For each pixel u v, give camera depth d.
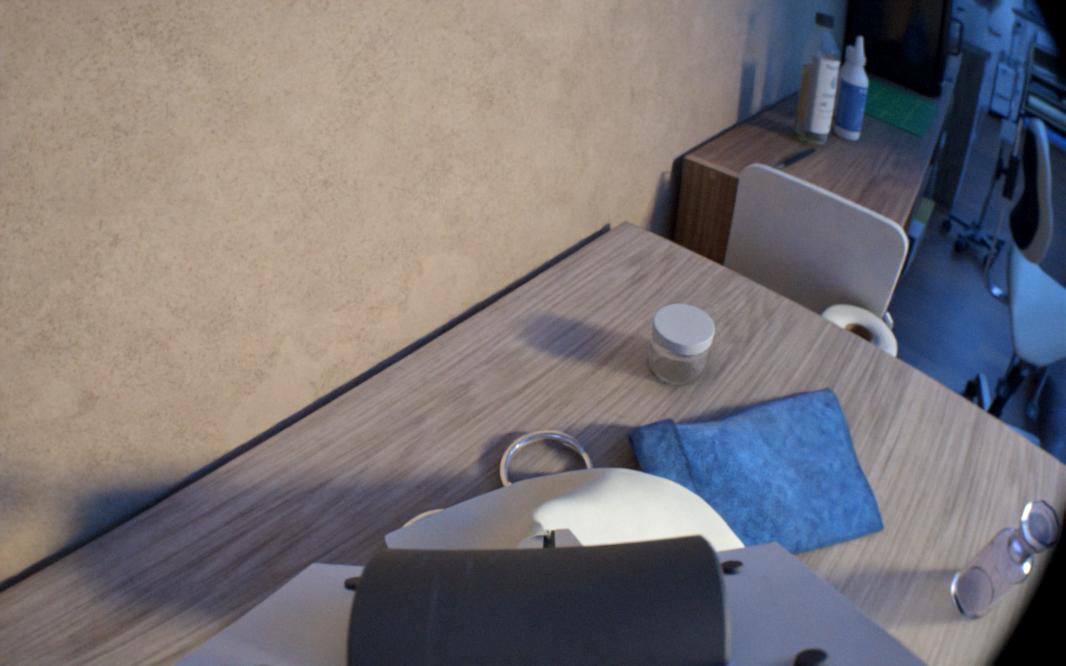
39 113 0.280
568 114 0.594
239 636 0.100
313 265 0.470
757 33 0.824
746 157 0.764
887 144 0.805
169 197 0.365
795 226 0.657
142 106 0.325
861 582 0.309
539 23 0.512
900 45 1.061
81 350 0.361
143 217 0.358
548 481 0.402
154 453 0.437
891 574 0.305
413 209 0.514
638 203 0.766
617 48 0.601
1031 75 2.944
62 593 0.356
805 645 0.073
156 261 0.377
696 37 0.700
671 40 0.664
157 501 0.457
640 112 0.681
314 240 0.461
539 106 0.561
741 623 0.089
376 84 0.434
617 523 0.286
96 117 0.307
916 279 1.714
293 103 0.396
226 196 0.394
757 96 0.911
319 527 0.415
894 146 0.799
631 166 0.717
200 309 0.417
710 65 0.754
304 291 0.475
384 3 0.404
